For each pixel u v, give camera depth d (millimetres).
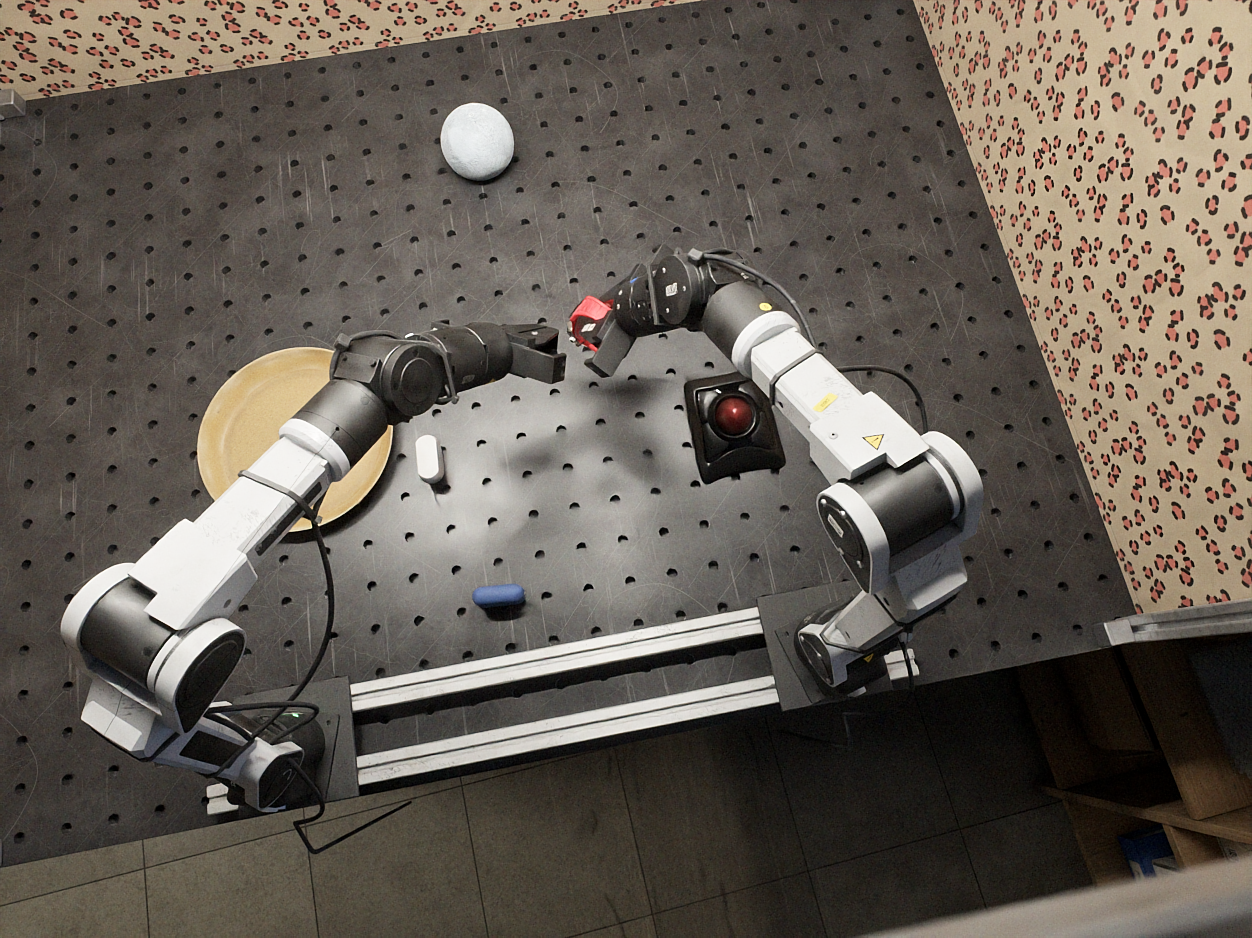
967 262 1081
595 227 1095
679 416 1017
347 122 1144
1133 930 71
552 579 958
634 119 1146
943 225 1097
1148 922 71
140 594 512
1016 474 996
